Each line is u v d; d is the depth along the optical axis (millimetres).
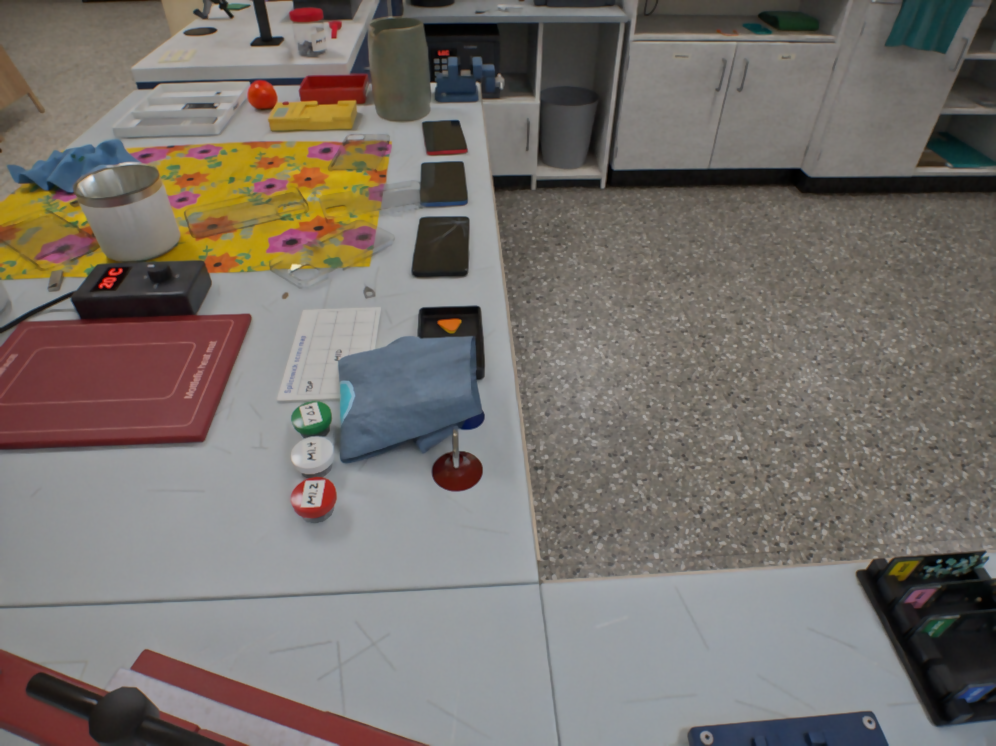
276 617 437
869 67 2480
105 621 432
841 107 2585
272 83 1343
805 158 2828
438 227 844
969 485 1607
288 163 1004
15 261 788
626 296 2242
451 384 531
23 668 286
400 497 517
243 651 419
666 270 2376
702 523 1516
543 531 1496
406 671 410
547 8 2468
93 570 462
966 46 2407
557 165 2899
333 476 533
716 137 2745
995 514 1538
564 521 1518
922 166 2871
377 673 409
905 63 2477
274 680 405
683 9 2761
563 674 410
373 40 1088
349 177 972
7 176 2984
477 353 652
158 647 419
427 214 890
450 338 595
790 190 2920
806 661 417
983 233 2638
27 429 557
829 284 2318
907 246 2542
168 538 484
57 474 530
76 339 656
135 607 441
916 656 410
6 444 545
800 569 469
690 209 2758
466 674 409
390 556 475
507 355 656
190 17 4103
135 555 472
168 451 552
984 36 2746
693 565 1430
